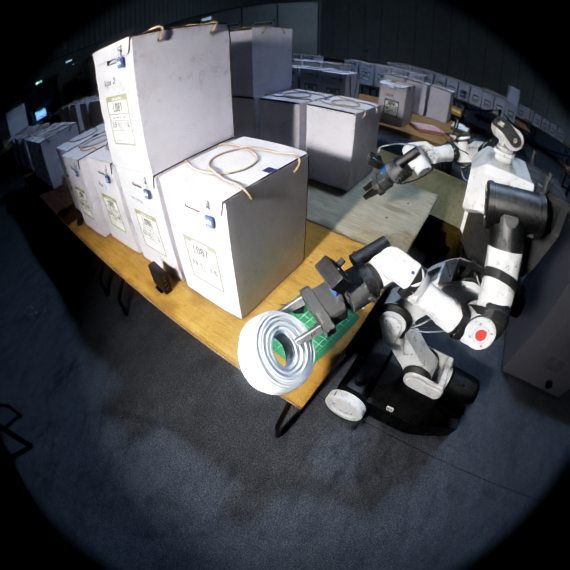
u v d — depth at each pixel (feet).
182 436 4.455
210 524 3.450
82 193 3.723
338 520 3.529
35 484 3.219
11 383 4.612
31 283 6.798
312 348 2.227
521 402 4.533
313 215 4.403
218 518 3.535
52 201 5.251
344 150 4.426
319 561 3.042
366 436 4.488
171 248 3.152
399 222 4.346
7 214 10.124
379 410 4.317
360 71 13.247
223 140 2.988
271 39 4.034
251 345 1.898
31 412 4.270
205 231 2.532
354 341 5.761
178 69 2.039
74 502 3.244
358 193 4.880
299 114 4.372
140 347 5.600
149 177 2.536
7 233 8.870
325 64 10.233
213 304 3.284
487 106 14.567
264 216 2.634
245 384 5.165
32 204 10.333
